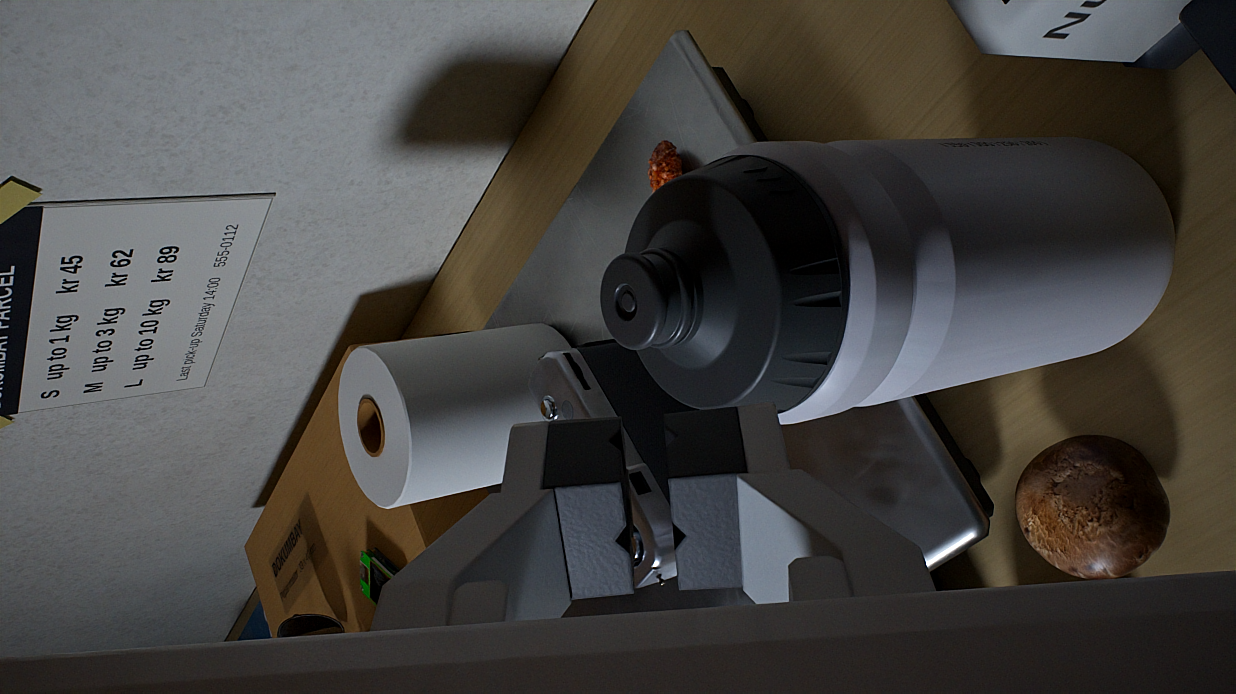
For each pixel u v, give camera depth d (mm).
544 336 562
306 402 850
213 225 610
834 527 116
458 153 650
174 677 96
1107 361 377
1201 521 358
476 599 112
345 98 568
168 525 944
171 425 793
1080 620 90
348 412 549
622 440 141
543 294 581
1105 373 378
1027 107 389
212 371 751
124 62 487
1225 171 338
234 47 506
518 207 663
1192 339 353
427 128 617
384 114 591
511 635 97
